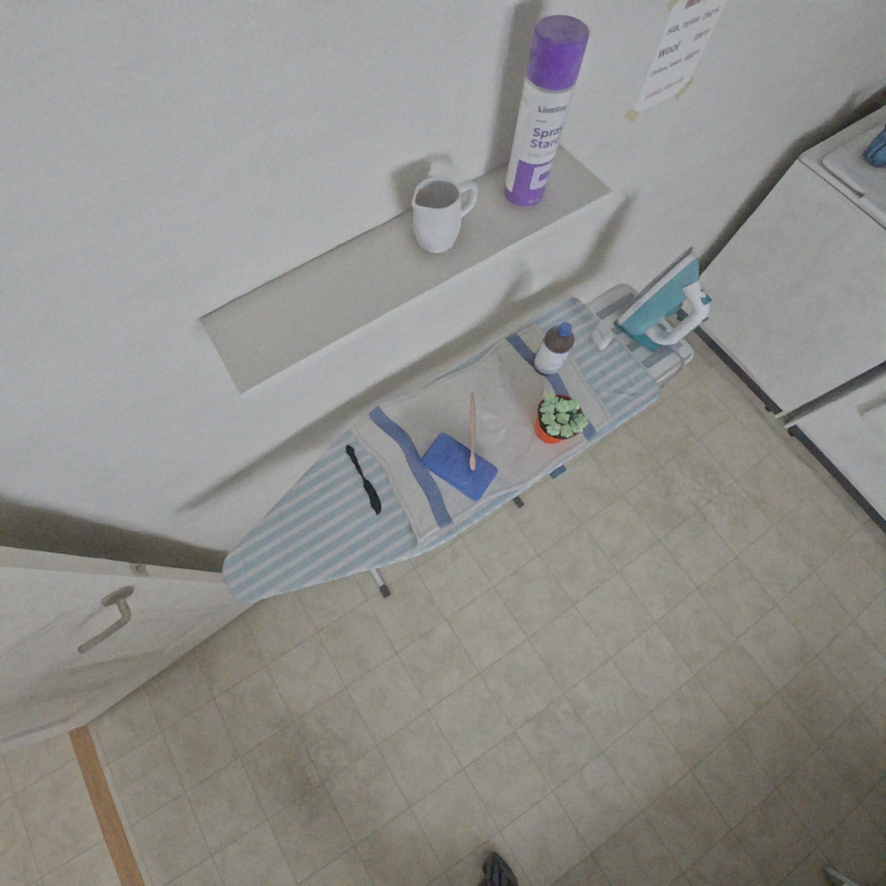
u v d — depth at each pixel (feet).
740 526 5.896
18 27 1.012
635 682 5.296
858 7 2.999
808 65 3.329
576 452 3.402
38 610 2.427
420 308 3.169
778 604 5.521
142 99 1.288
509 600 5.702
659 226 4.392
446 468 3.268
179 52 1.244
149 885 4.729
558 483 6.220
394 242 2.228
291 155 1.705
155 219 1.613
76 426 2.232
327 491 3.366
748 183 4.812
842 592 5.526
